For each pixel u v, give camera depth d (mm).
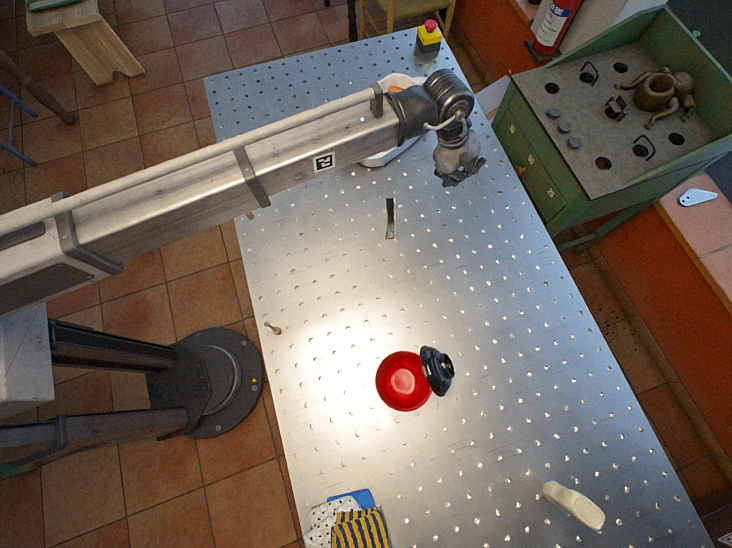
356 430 832
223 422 1491
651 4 1267
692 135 1054
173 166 441
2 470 1342
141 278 1747
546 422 839
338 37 2281
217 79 1181
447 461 811
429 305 931
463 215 1017
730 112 1003
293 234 997
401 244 987
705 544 760
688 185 1346
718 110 1028
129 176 433
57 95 2122
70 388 1579
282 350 892
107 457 1489
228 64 2205
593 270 1765
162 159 1975
